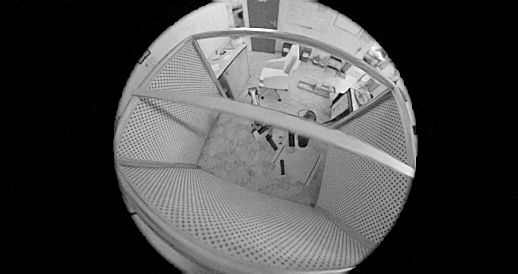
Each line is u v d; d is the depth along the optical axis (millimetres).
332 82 2361
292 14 1437
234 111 202
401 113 271
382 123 420
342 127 867
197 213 316
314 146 1065
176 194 363
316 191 941
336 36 1577
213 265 132
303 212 687
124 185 162
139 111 328
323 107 2114
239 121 1137
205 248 160
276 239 316
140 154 385
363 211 391
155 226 147
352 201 503
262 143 1071
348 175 630
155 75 324
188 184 525
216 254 157
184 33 733
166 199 291
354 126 694
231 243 237
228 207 468
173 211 255
